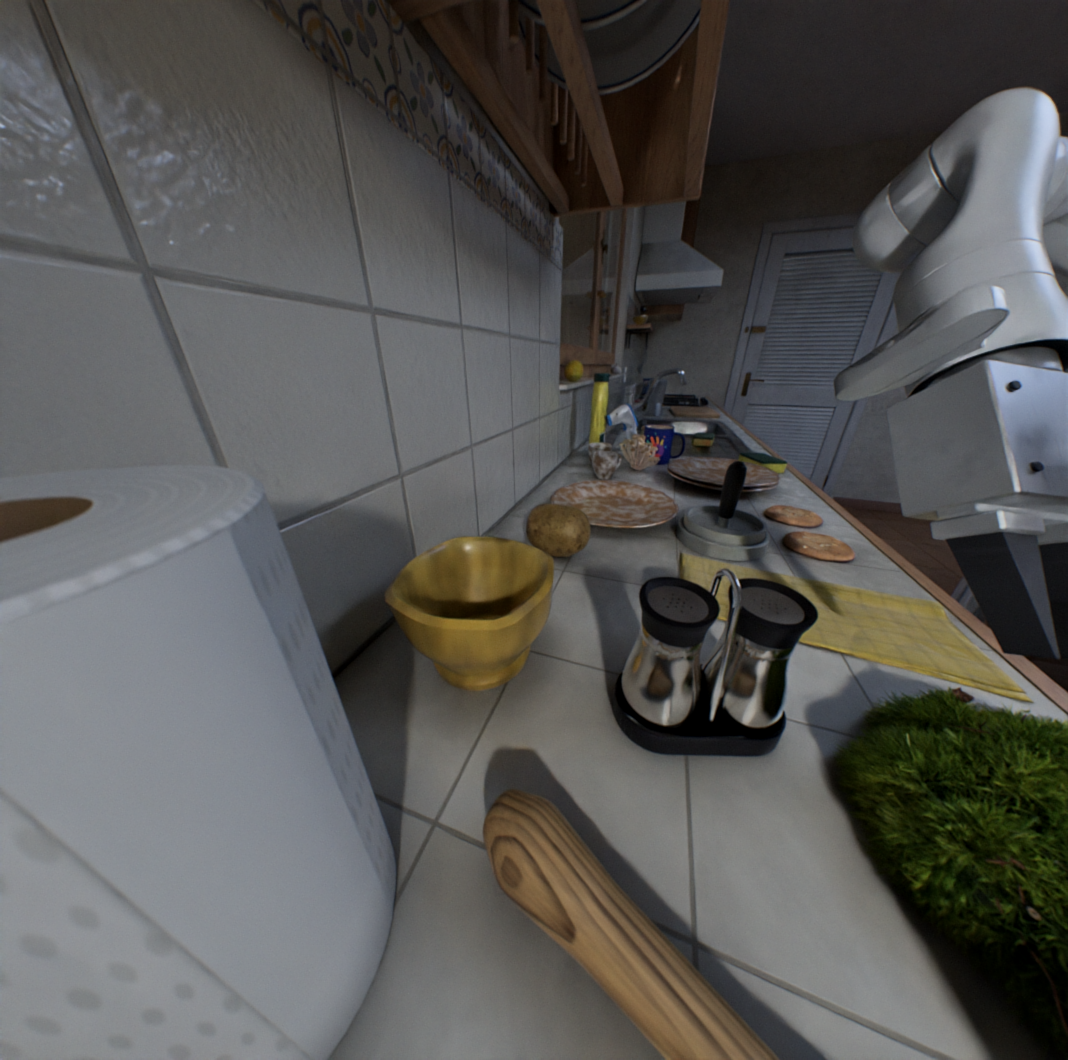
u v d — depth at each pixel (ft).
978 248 0.747
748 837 0.673
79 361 0.503
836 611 1.280
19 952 0.207
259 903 0.321
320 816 0.381
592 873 0.538
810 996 0.504
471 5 1.184
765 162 7.844
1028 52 5.178
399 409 1.129
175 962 0.274
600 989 0.509
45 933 0.212
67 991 0.230
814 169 7.649
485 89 1.171
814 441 9.735
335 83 0.793
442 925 0.566
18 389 0.459
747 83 5.774
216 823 0.274
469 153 1.284
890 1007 0.496
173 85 0.553
